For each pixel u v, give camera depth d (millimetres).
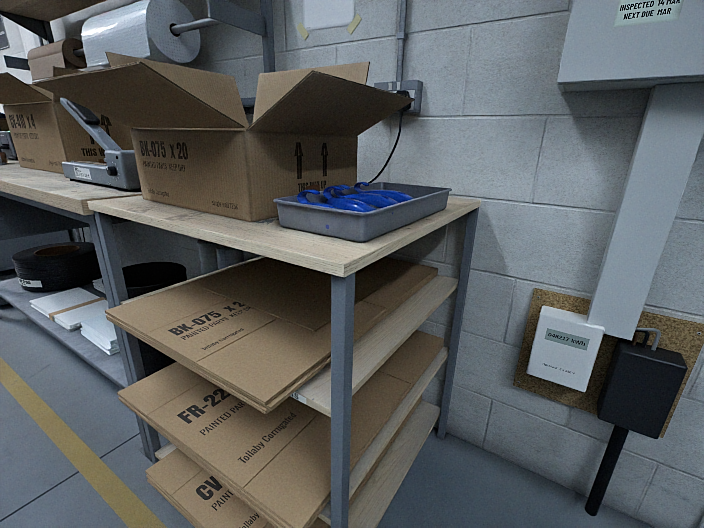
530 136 921
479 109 969
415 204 671
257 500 650
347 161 865
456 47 958
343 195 731
